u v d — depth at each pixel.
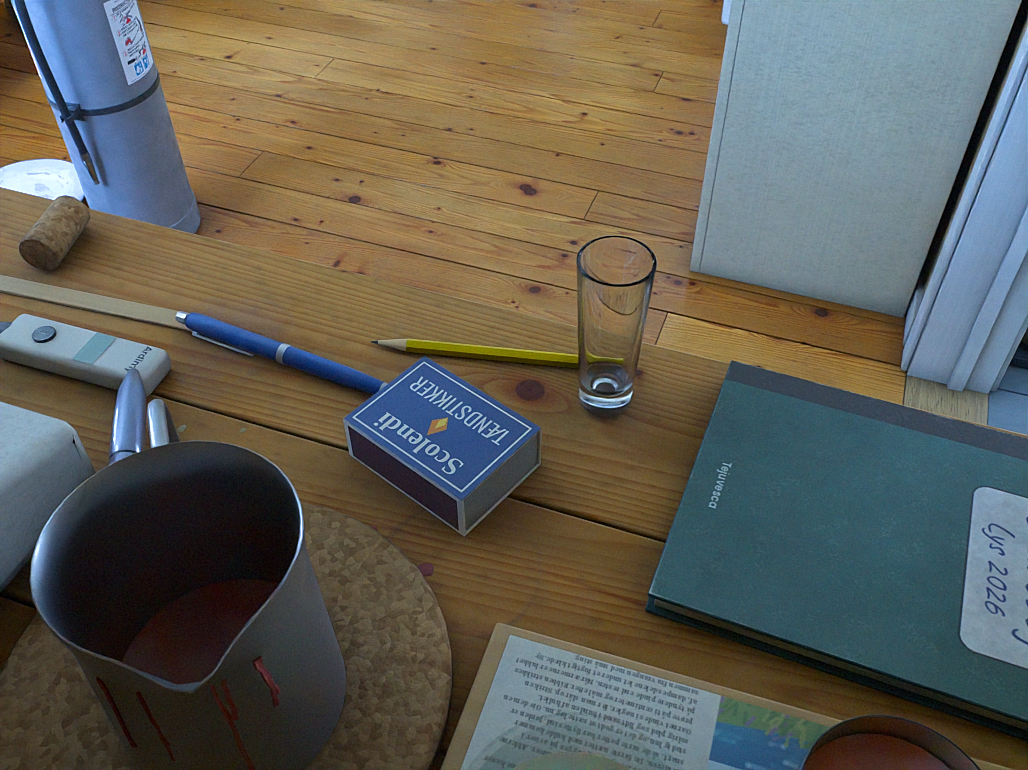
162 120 1.892
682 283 1.965
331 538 0.436
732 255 1.931
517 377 0.520
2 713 0.379
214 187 2.192
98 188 1.907
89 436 0.490
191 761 0.328
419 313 0.555
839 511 0.442
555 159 2.272
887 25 1.537
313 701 0.347
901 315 1.891
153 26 2.726
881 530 0.435
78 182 2.165
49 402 0.506
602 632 0.415
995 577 0.418
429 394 0.474
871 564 0.422
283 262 0.586
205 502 0.357
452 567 0.437
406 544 0.446
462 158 2.274
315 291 0.568
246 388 0.514
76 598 0.329
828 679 0.400
